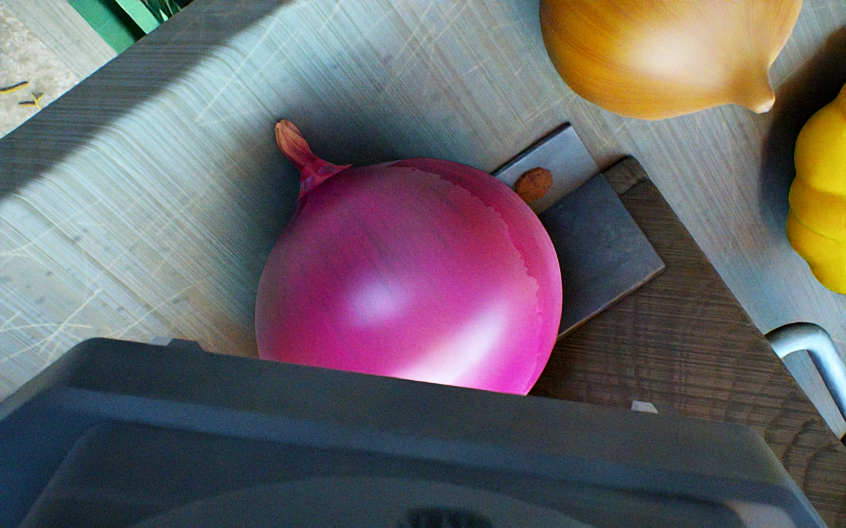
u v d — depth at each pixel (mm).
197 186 372
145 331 399
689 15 327
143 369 194
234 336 413
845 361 537
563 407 203
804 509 186
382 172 360
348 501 120
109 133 352
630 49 332
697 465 188
